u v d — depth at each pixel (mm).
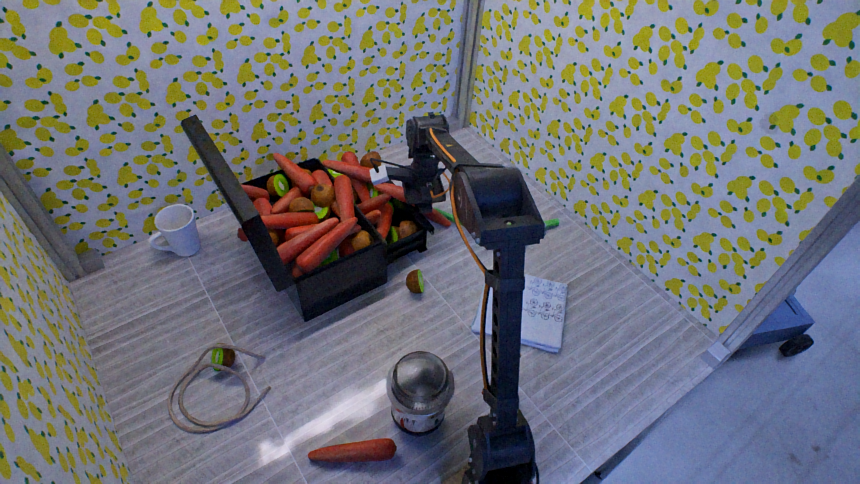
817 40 776
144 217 1222
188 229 1172
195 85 1088
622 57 1076
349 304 1175
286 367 1064
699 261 1127
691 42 941
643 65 1043
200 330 1109
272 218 1061
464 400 1039
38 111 945
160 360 1058
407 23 1298
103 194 1125
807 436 1899
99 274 1190
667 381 1091
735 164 968
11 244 866
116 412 981
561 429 1010
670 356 1132
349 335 1122
